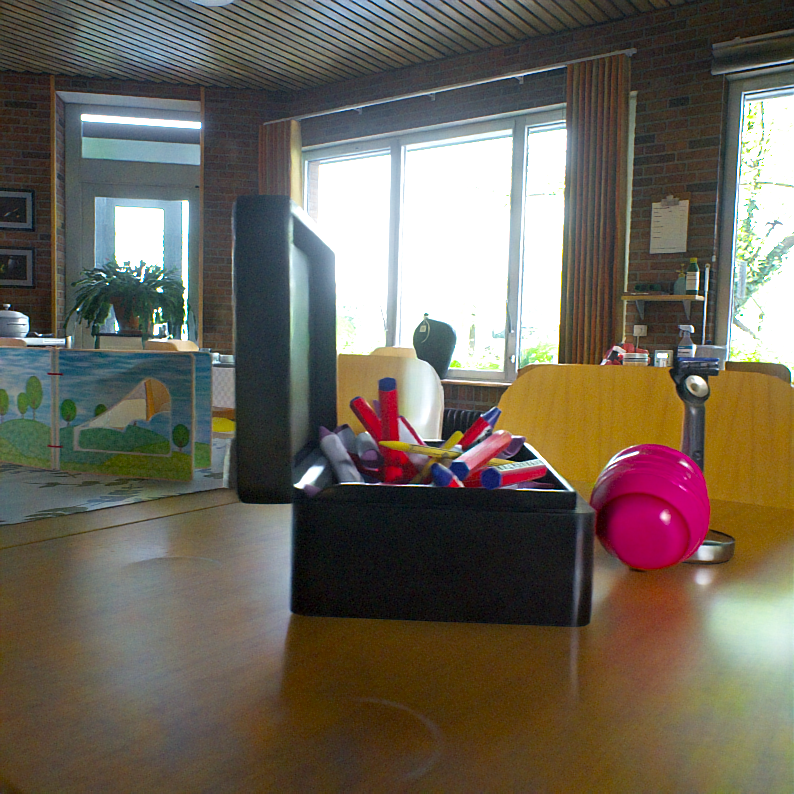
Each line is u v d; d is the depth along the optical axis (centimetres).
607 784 30.6
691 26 447.0
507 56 516.5
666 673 41.3
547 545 47.3
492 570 47.6
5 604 48.9
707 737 34.5
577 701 37.7
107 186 646.8
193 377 89.5
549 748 33.2
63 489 84.6
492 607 47.8
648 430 104.1
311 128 619.8
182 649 42.6
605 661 42.6
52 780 29.8
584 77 460.5
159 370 90.6
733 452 96.6
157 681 38.6
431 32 501.2
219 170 628.4
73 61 573.0
